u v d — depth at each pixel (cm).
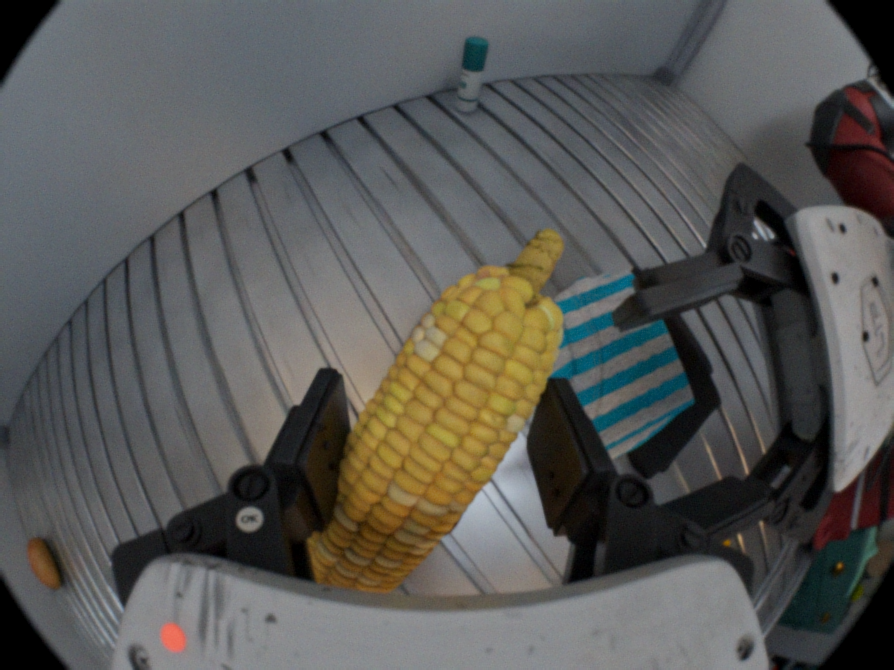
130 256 23.5
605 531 5.1
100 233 18.3
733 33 23.1
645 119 37.6
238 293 24.0
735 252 6.8
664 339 21.7
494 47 29.3
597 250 27.4
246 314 23.7
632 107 38.3
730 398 24.1
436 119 31.3
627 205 29.8
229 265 24.6
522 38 29.1
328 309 23.6
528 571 18.7
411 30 22.8
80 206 14.0
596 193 29.8
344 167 29.5
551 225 27.7
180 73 13.4
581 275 26.3
